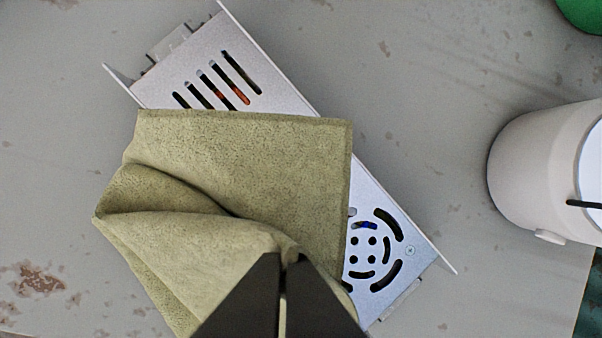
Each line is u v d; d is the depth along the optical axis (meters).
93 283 0.176
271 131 0.147
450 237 0.208
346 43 0.195
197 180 0.150
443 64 0.205
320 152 0.150
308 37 0.191
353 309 0.137
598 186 0.143
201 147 0.139
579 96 0.220
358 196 0.156
